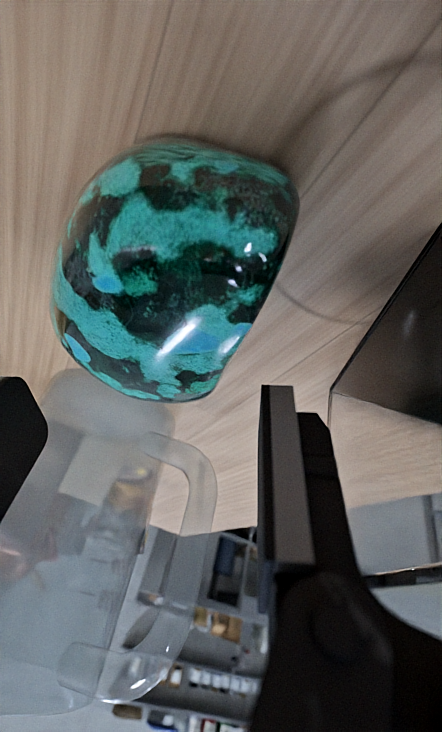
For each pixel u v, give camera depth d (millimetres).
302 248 98
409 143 73
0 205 110
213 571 3803
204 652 3727
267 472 55
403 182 79
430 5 59
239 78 71
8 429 74
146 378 110
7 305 152
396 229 88
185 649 3644
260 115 75
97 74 76
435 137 72
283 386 71
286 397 68
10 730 2837
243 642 3967
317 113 73
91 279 83
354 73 67
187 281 77
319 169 81
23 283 138
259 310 82
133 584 3632
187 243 72
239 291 77
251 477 255
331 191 84
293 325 123
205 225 71
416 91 67
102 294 85
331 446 64
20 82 81
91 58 74
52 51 75
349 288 105
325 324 119
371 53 64
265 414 65
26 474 81
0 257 129
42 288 137
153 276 77
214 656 3759
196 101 76
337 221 90
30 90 82
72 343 106
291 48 66
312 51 66
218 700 3623
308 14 62
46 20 72
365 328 117
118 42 71
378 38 63
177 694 3463
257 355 141
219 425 199
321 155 79
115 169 75
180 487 316
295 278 107
